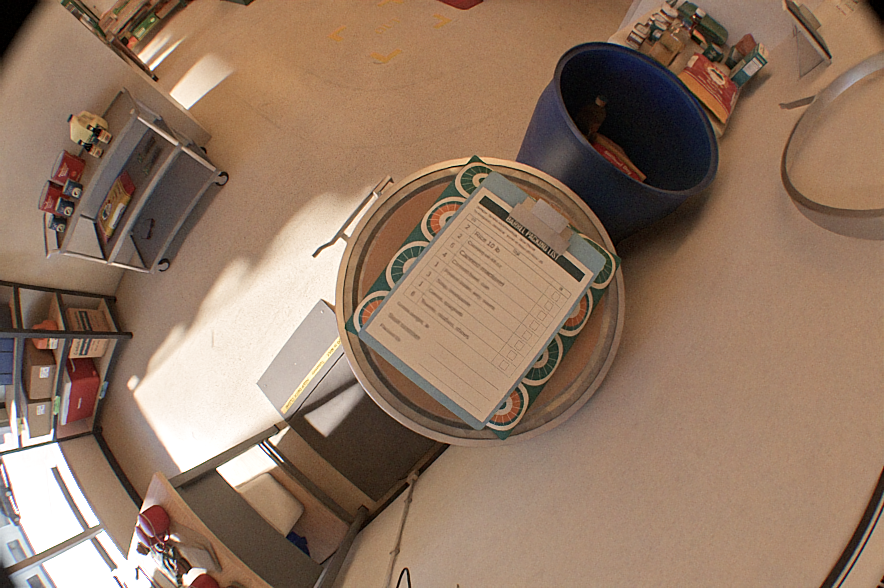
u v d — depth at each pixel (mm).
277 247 1518
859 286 149
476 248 454
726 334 387
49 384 799
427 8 1634
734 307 402
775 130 481
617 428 498
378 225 616
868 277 134
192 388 1468
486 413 440
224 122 1574
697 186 653
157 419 1451
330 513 1251
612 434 498
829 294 202
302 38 1620
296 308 1499
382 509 1355
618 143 1152
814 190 281
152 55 1674
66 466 870
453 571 519
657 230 1020
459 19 1624
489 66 1592
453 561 554
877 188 116
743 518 173
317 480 1445
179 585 561
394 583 635
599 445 507
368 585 721
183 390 1466
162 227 1375
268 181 1542
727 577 137
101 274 1291
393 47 1603
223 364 1479
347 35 1616
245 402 1468
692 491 262
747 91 812
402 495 1309
